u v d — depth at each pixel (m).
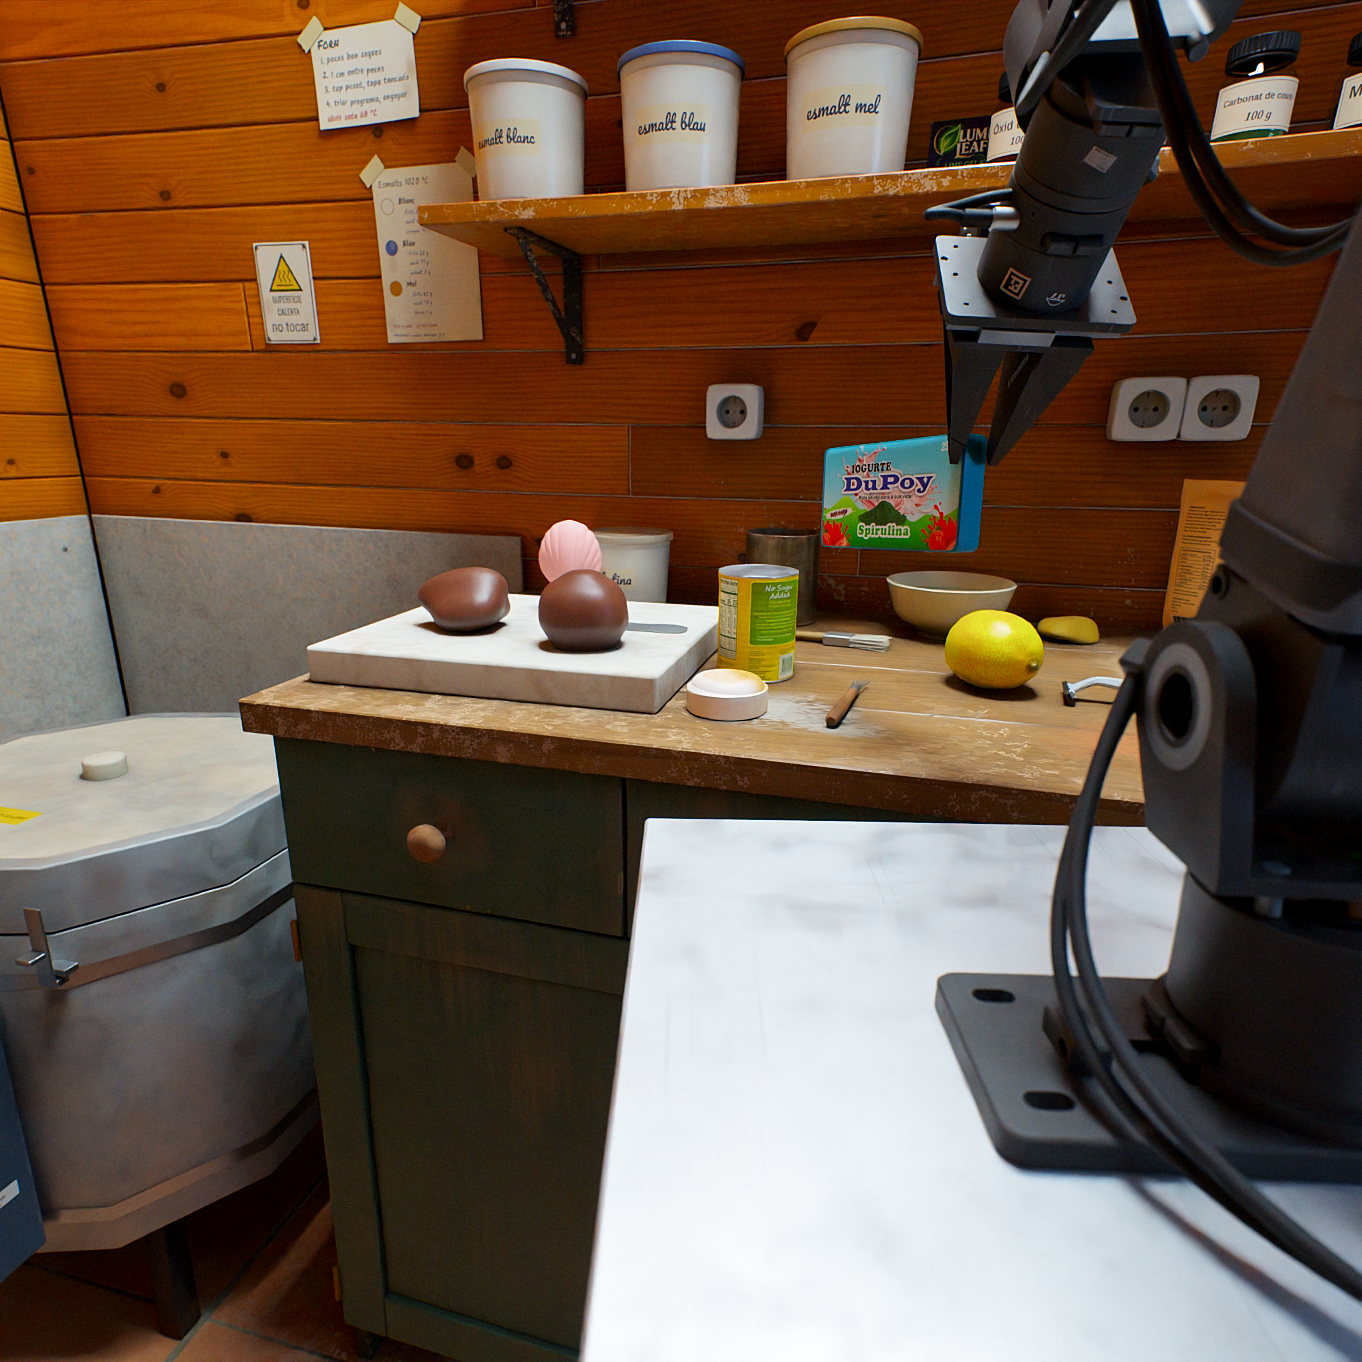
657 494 1.189
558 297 1.153
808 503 1.135
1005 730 0.702
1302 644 0.225
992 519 1.077
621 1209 0.227
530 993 0.793
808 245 1.051
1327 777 0.230
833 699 0.778
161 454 1.401
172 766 1.079
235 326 1.300
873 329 1.056
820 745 0.665
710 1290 0.206
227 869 0.939
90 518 1.480
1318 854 0.249
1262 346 0.955
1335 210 0.909
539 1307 0.902
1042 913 0.365
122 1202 0.958
